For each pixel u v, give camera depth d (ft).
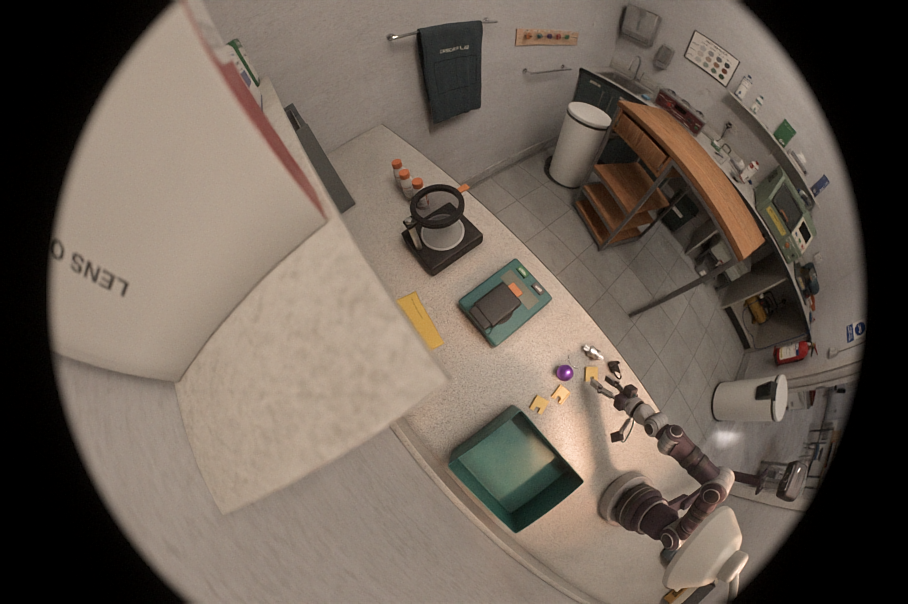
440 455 1.657
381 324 0.341
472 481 1.458
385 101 2.816
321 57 1.652
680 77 2.641
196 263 0.235
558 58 3.466
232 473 0.251
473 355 1.913
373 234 2.356
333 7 1.098
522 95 4.166
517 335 1.944
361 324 0.342
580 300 4.865
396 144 2.855
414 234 1.831
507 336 1.807
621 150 5.007
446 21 1.974
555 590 0.871
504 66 3.233
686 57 1.968
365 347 0.331
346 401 0.306
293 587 0.176
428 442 1.698
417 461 1.454
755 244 1.642
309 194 0.354
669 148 2.248
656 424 0.956
